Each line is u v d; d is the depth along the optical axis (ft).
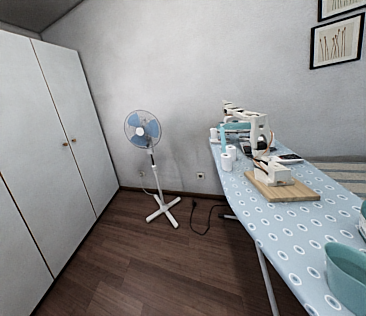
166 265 3.193
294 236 1.067
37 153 3.307
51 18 4.882
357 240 0.962
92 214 4.562
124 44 4.333
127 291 2.921
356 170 2.609
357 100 2.780
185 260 3.198
